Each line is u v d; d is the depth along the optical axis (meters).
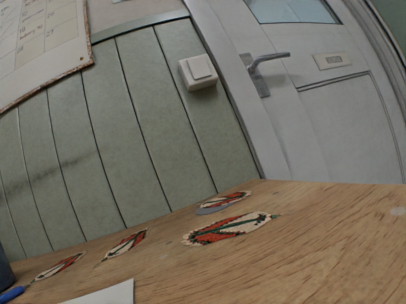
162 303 0.087
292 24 0.576
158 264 0.143
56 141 0.343
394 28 0.529
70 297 0.107
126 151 0.366
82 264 0.187
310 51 0.570
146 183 0.366
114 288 0.112
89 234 0.333
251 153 0.408
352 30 0.654
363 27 0.665
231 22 0.530
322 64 0.567
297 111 0.525
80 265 0.185
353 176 0.552
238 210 0.218
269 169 0.390
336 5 0.666
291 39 0.562
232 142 0.401
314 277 0.066
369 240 0.066
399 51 0.564
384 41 0.598
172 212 0.353
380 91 0.629
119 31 0.386
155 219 0.340
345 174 0.546
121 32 0.386
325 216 0.114
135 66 0.388
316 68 0.563
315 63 0.566
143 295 0.099
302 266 0.078
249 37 0.532
